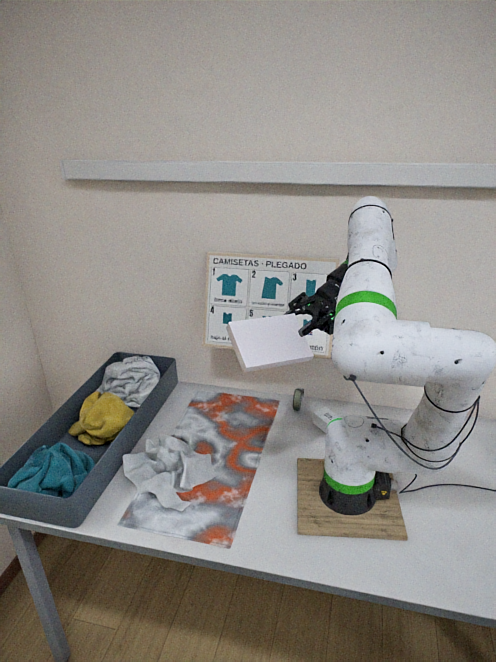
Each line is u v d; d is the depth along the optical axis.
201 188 1.542
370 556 1.183
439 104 1.282
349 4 1.232
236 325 1.173
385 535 1.220
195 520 1.293
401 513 1.281
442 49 1.227
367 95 1.313
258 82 1.364
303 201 1.482
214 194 1.541
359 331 0.897
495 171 1.285
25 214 1.745
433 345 0.871
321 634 1.758
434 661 1.667
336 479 1.256
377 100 1.313
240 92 1.388
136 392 1.762
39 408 2.068
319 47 1.290
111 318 1.859
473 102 1.261
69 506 1.241
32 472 1.301
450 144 1.317
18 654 1.720
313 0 1.247
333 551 1.198
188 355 1.849
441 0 1.183
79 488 1.262
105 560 2.056
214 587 1.933
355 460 1.205
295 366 1.754
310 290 1.556
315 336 1.569
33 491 1.264
